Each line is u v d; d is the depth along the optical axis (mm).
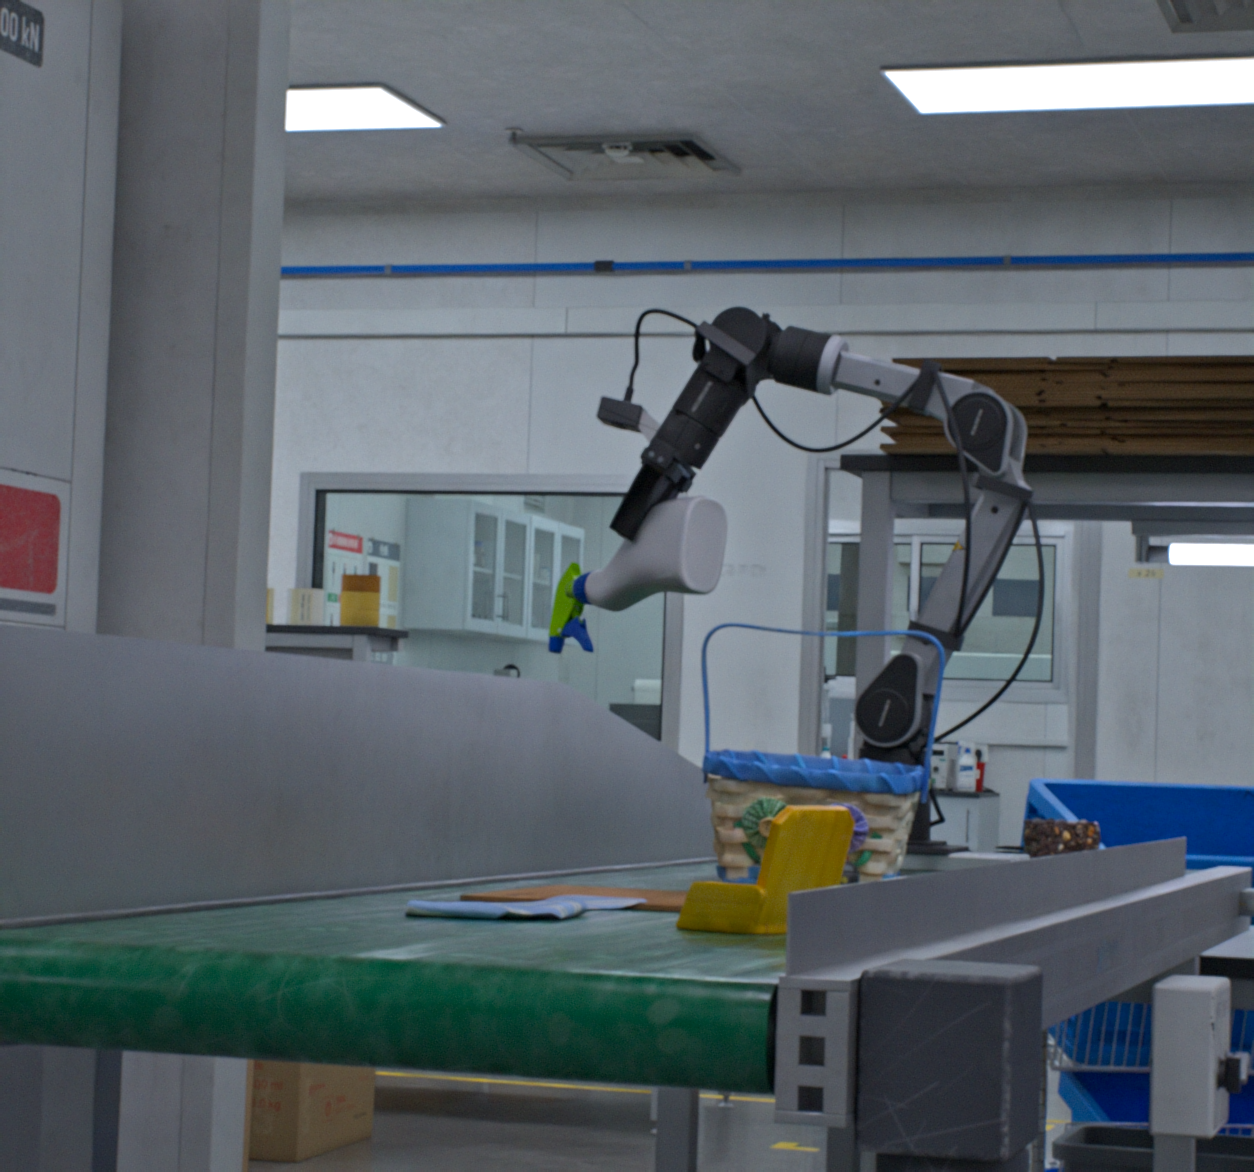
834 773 2506
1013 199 11083
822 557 11228
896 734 2829
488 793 2776
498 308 11591
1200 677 10784
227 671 2220
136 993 1769
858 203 11253
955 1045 1647
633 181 11172
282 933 1942
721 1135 7876
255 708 2270
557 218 11597
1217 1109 2941
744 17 8644
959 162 10609
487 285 11664
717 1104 8571
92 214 3996
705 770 2546
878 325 11152
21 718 1922
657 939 2018
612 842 3151
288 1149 7088
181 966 1770
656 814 3306
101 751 2029
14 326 3800
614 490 11460
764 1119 8258
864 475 4103
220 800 2213
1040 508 4317
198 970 1766
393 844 2549
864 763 2654
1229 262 10843
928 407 2857
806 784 2511
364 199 11745
